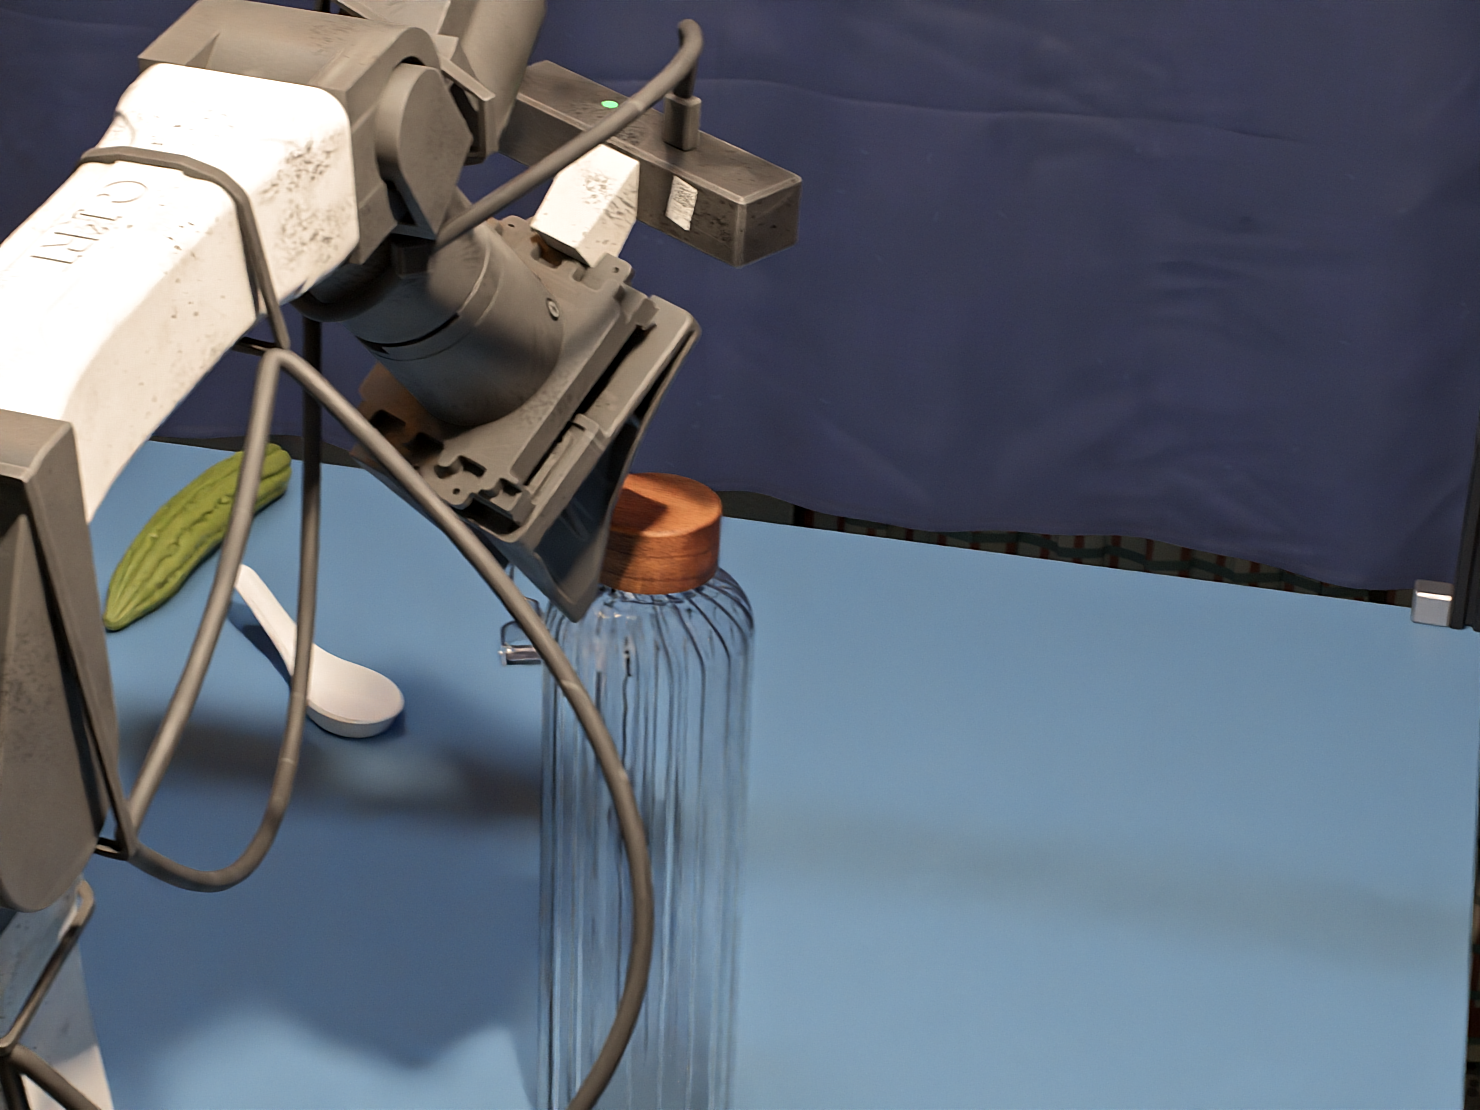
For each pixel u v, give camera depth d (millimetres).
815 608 1787
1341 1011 1479
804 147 1797
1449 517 1813
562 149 1035
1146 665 1745
